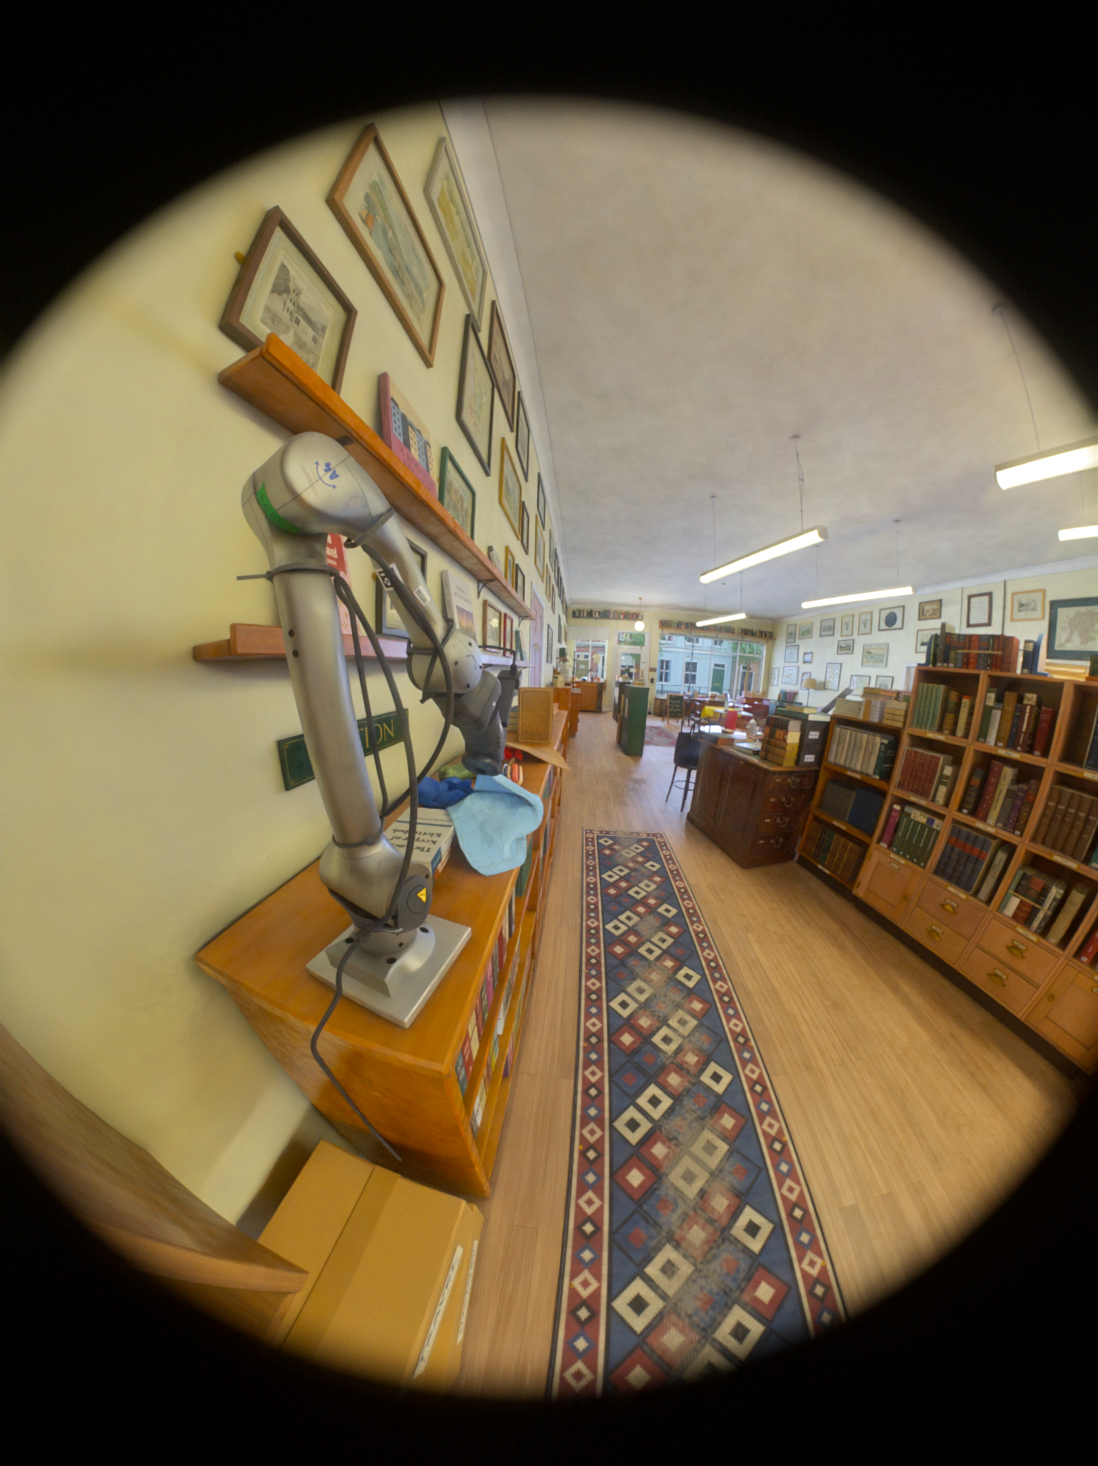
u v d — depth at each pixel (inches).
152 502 7.55
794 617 309.49
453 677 13.12
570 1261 11.88
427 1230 8.40
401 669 31.34
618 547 196.59
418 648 12.83
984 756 34.18
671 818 110.15
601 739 242.22
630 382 62.82
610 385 64.95
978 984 24.77
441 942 13.37
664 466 102.21
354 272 10.88
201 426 8.16
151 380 5.16
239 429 10.02
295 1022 9.23
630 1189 18.10
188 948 10.43
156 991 8.31
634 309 39.79
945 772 38.55
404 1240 7.64
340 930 13.87
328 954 10.93
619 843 93.33
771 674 366.66
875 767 55.46
